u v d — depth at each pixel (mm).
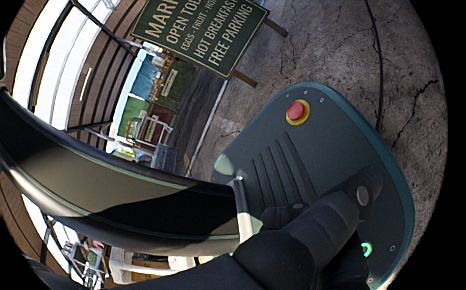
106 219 110
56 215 68
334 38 353
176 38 680
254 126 301
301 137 186
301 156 176
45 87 2219
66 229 3681
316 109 174
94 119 6455
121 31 5323
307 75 468
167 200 177
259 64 844
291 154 192
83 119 5373
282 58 643
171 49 708
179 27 651
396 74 131
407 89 100
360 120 108
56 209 71
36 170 70
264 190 213
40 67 1021
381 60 178
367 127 98
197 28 654
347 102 131
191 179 233
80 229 83
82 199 105
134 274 534
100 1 2572
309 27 491
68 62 2996
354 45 269
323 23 406
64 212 78
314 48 451
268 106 281
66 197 90
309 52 476
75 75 3725
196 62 739
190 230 162
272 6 936
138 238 120
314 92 184
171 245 135
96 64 4815
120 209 131
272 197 191
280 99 253
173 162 2048
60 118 3561
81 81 4279
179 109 4250
